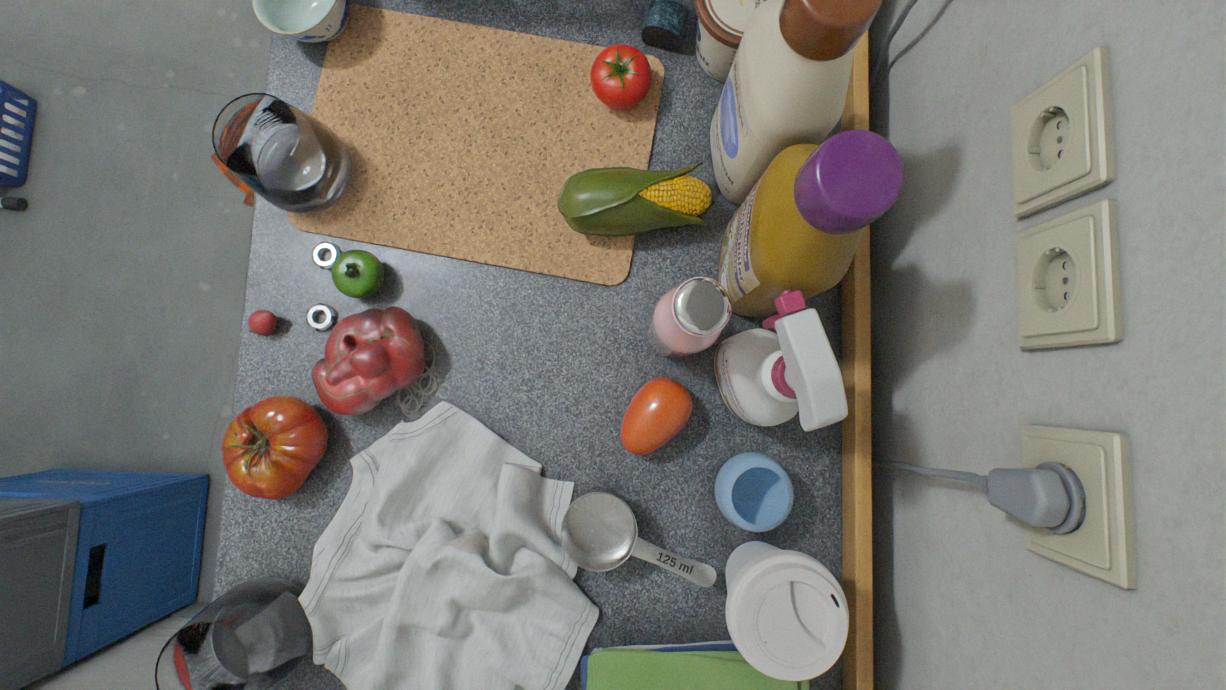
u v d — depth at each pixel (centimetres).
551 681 54.1
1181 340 30.5
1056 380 39.0
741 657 53.2
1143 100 33.2
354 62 62.5
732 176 55.7
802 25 36.5
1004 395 44.2
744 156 50.7
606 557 56.4
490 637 55.1
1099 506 34.0
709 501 58.3
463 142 61.6
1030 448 39.8
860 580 54.1
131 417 147.7
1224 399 28.2
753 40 43.6
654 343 55.1
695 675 52.6
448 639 55.9
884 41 61.3
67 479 133.3
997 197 45.9
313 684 56.4
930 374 54.7
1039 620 39.7
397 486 55.9
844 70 40.5
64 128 155.5
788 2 36.9
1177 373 30.6
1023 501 36.4
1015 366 43.1
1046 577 39.3
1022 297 41.1
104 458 146.7
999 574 44.0
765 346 49.4
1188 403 30.0
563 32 63.3
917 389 56.9
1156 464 31.6
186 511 138.4
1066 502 35.0
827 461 58.7
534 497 56.8
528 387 59.4
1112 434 33.7
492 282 60.5
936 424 53.3
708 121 62.3
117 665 112.5
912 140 59.7
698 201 56.6
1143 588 32.1
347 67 62.4
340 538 56.8
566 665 54.6
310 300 60.2
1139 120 33.4
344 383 54.2
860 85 59.1
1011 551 42.8
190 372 149.0
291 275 60.5
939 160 54.5
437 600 55.1
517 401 59.2
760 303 51.2
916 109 59.2
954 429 50.5
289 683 56.4
